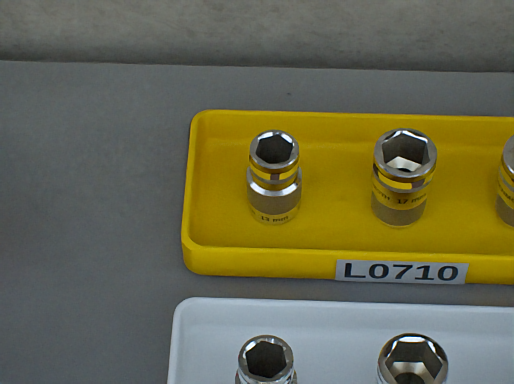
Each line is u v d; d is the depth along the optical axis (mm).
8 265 485
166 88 537
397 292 476
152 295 476
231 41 565
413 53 567
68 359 461
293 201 481
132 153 517
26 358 461
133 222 496
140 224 496
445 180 503
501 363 454
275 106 531
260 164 461
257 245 486
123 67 544
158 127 524
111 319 471
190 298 451
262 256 464
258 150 472
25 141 521
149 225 496
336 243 486
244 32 560
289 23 554
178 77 540
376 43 562
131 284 480
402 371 430
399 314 450
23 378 456
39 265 485
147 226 495
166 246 490
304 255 462
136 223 496
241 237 488
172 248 489
